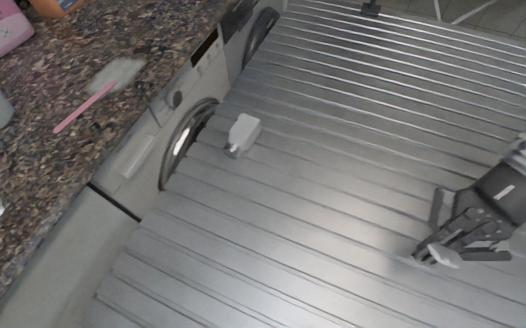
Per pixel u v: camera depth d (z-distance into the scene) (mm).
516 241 458
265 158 573
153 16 668
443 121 607
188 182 551
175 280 454
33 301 460
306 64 722
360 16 833
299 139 599
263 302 431
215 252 476
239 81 698
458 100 640
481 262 445
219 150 603
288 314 421
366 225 489
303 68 714
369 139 587
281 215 519
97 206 547
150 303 437
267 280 449
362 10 829
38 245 398
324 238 481
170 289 447
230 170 562
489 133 582
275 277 451
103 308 435
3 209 404
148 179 722
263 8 1089
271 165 565
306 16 842
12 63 603
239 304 442
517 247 453
